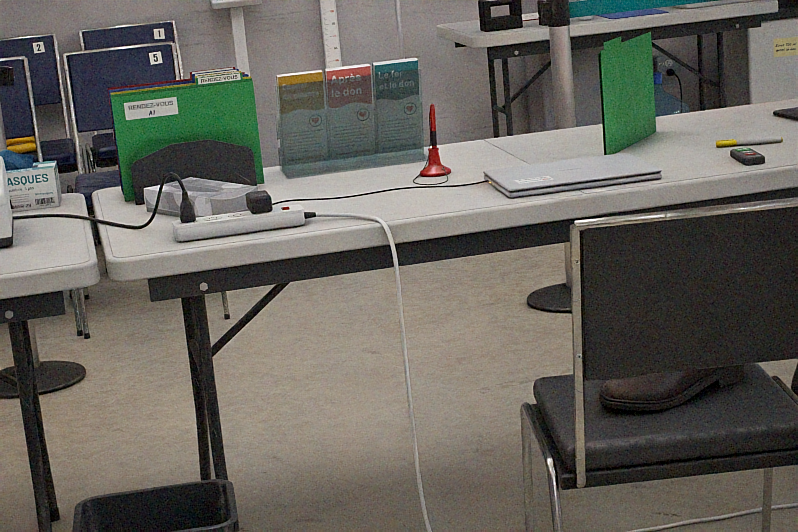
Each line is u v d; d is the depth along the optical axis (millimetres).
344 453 4005
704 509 3474
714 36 7119
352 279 5679
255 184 3492
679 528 3391
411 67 3621
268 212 3083
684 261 2429
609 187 3177
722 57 6441
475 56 6905
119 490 3904
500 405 4244
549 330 4861
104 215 3372
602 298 2448
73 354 5086
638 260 2422
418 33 6830
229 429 4259
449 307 5210
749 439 2633
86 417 4467
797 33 6737
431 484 3754
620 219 2389
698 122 3794
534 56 6804
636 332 2482
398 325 5063
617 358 2502
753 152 3301
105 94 5615
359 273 5753
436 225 3081
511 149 3680
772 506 3439
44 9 6482
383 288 5520
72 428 4387
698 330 2490
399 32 6700
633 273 2432
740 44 6774
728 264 2438
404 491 3728
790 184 3221
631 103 3584
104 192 3627
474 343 4802
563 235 3177
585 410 2776
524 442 2979
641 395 2729
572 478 2630
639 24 6139
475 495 3666
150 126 3450
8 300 2971
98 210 3439
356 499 3708
